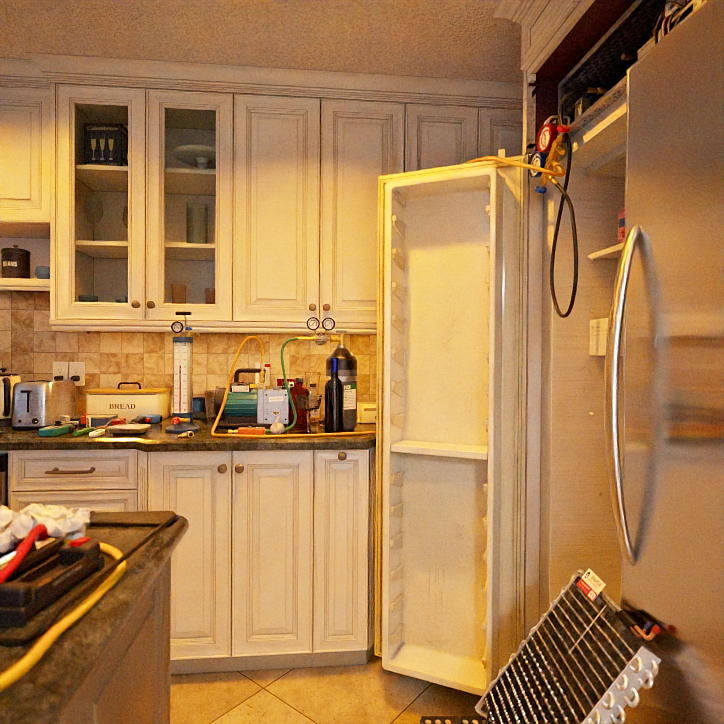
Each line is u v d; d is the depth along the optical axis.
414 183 1.656
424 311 1.761
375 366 2.553
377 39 1.906
